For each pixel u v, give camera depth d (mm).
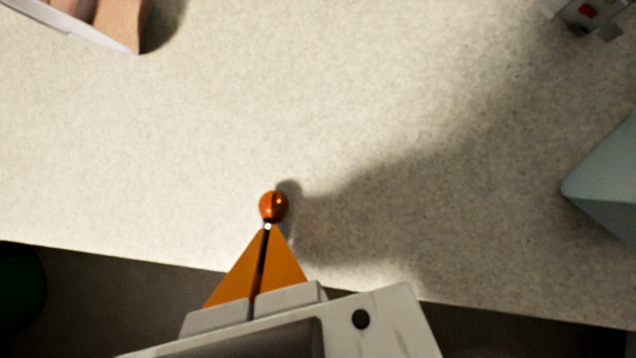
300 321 74
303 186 186
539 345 947
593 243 151
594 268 151
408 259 172
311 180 185
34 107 235
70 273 1373
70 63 227
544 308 156
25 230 238
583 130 152
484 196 163
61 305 1386
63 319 1384
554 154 155
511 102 159
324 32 182
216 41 199
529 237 158
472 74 164
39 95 234
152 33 210
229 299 114
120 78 216
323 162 183
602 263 151
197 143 202
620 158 127
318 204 184
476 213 164
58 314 1390
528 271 158
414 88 171
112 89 218
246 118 194
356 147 178
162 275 1261
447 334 1008
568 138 154
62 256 1383
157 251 210
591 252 152
